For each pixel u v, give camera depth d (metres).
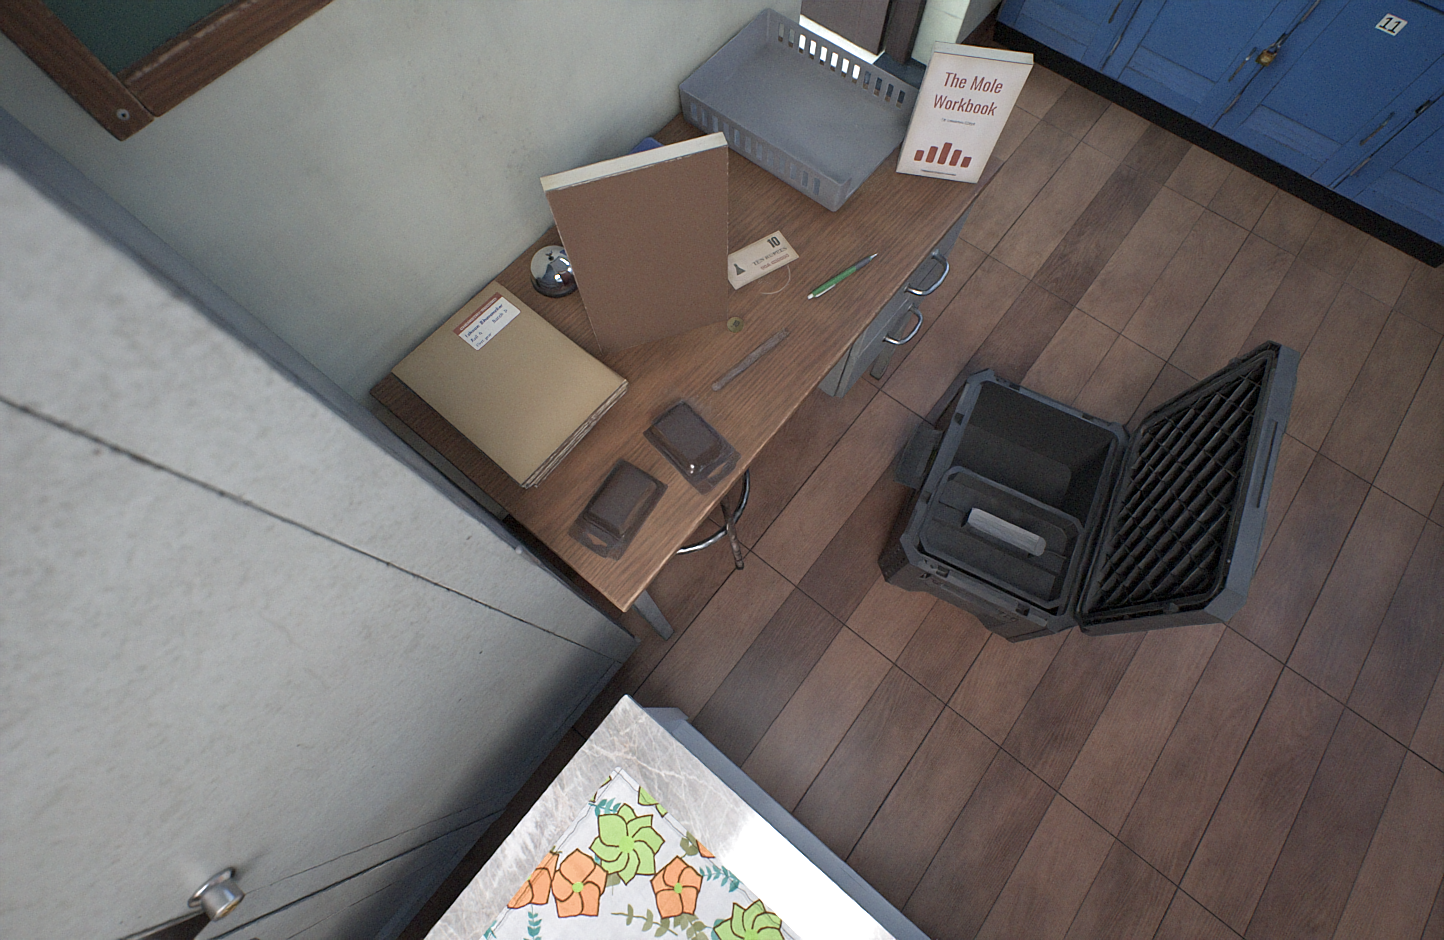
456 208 0.898
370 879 0.857
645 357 0.977
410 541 0.448
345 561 0.403
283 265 0.748
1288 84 1.826
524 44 0.827
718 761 1.279
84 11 0.489
